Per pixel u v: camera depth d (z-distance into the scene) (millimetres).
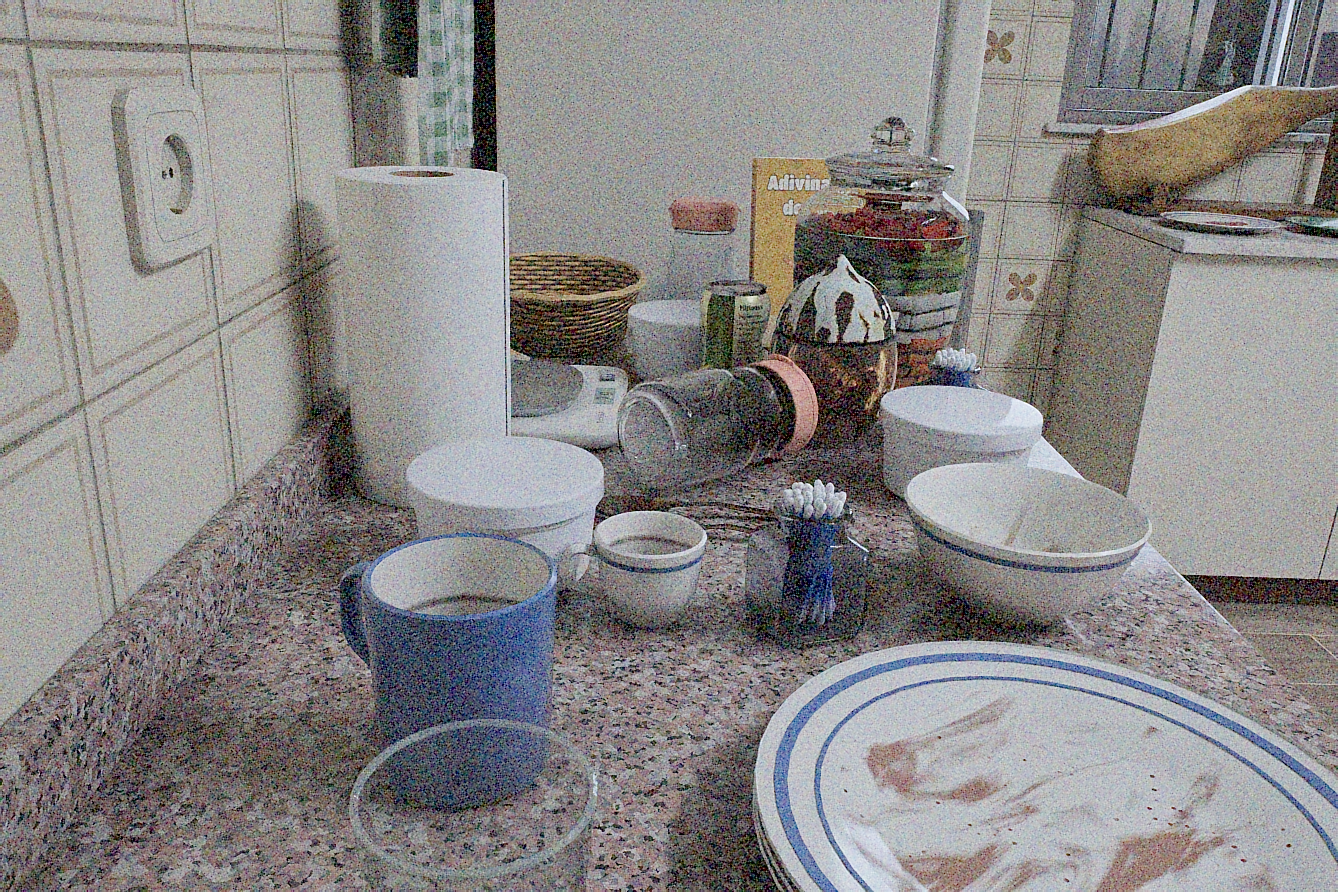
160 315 540
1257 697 562
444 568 492
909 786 454
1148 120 2756
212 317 603
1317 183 2781
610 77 1328
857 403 875
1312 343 2351
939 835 426
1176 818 441
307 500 718
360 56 874
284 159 708
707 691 547
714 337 962
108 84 482
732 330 954
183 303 566
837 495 594
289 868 417
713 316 957
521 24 1307
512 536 605
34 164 427
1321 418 2410
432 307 705
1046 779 462
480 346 732
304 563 666
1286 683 576
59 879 407
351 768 477
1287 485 2466
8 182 411
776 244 1193
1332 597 2642
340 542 696
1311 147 2750
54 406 448
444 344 715
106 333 488
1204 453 2438
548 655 457
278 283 705
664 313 1058
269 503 647
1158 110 2753
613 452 877
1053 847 421
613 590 590
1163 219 2546
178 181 551
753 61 1322
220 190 608
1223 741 474
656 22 1307
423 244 689
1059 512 677
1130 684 512
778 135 1352
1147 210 2582
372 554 681
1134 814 442
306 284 761
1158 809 446
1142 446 2432
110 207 487
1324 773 449
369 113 906
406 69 888
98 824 437
